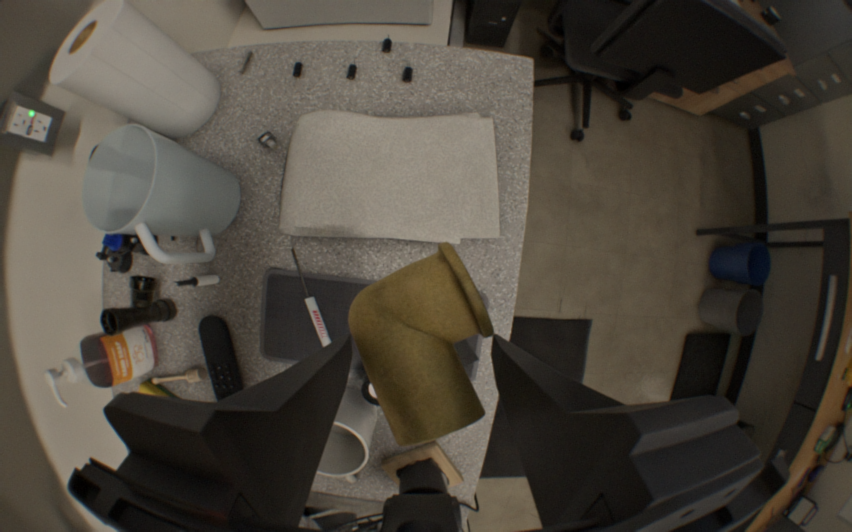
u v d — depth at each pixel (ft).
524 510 4.381
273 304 1.242
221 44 1.780
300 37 1.831
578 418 0.199
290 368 0.289
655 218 4.271
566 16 2.715
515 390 0.310
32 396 0.680
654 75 2.263
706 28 1.379
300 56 1.228
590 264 4.275
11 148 0.523
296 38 1.830
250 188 1.242
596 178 4.244
